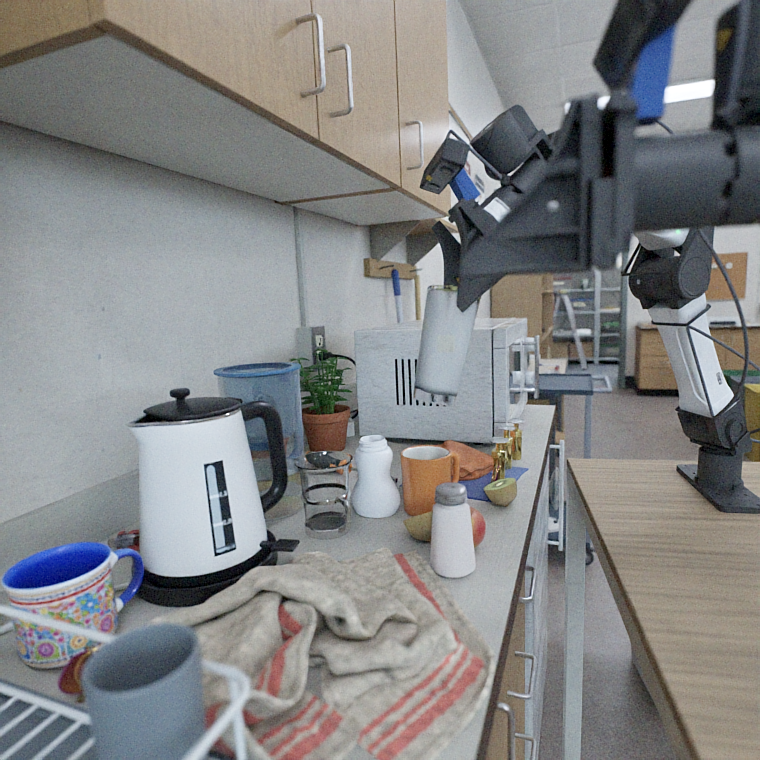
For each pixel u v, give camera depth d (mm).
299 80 713
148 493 593
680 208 297
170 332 915
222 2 558
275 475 742
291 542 645
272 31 649
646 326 5832
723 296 5880
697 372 771
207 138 731
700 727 393
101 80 531
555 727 1462
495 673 461
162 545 590
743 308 5854
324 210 1351
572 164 307
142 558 615
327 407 1157
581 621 1065
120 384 816
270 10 644
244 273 1114
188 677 290
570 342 8722
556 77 4097
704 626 510
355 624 486
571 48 3614
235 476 616
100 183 775
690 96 4400
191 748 295
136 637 323
